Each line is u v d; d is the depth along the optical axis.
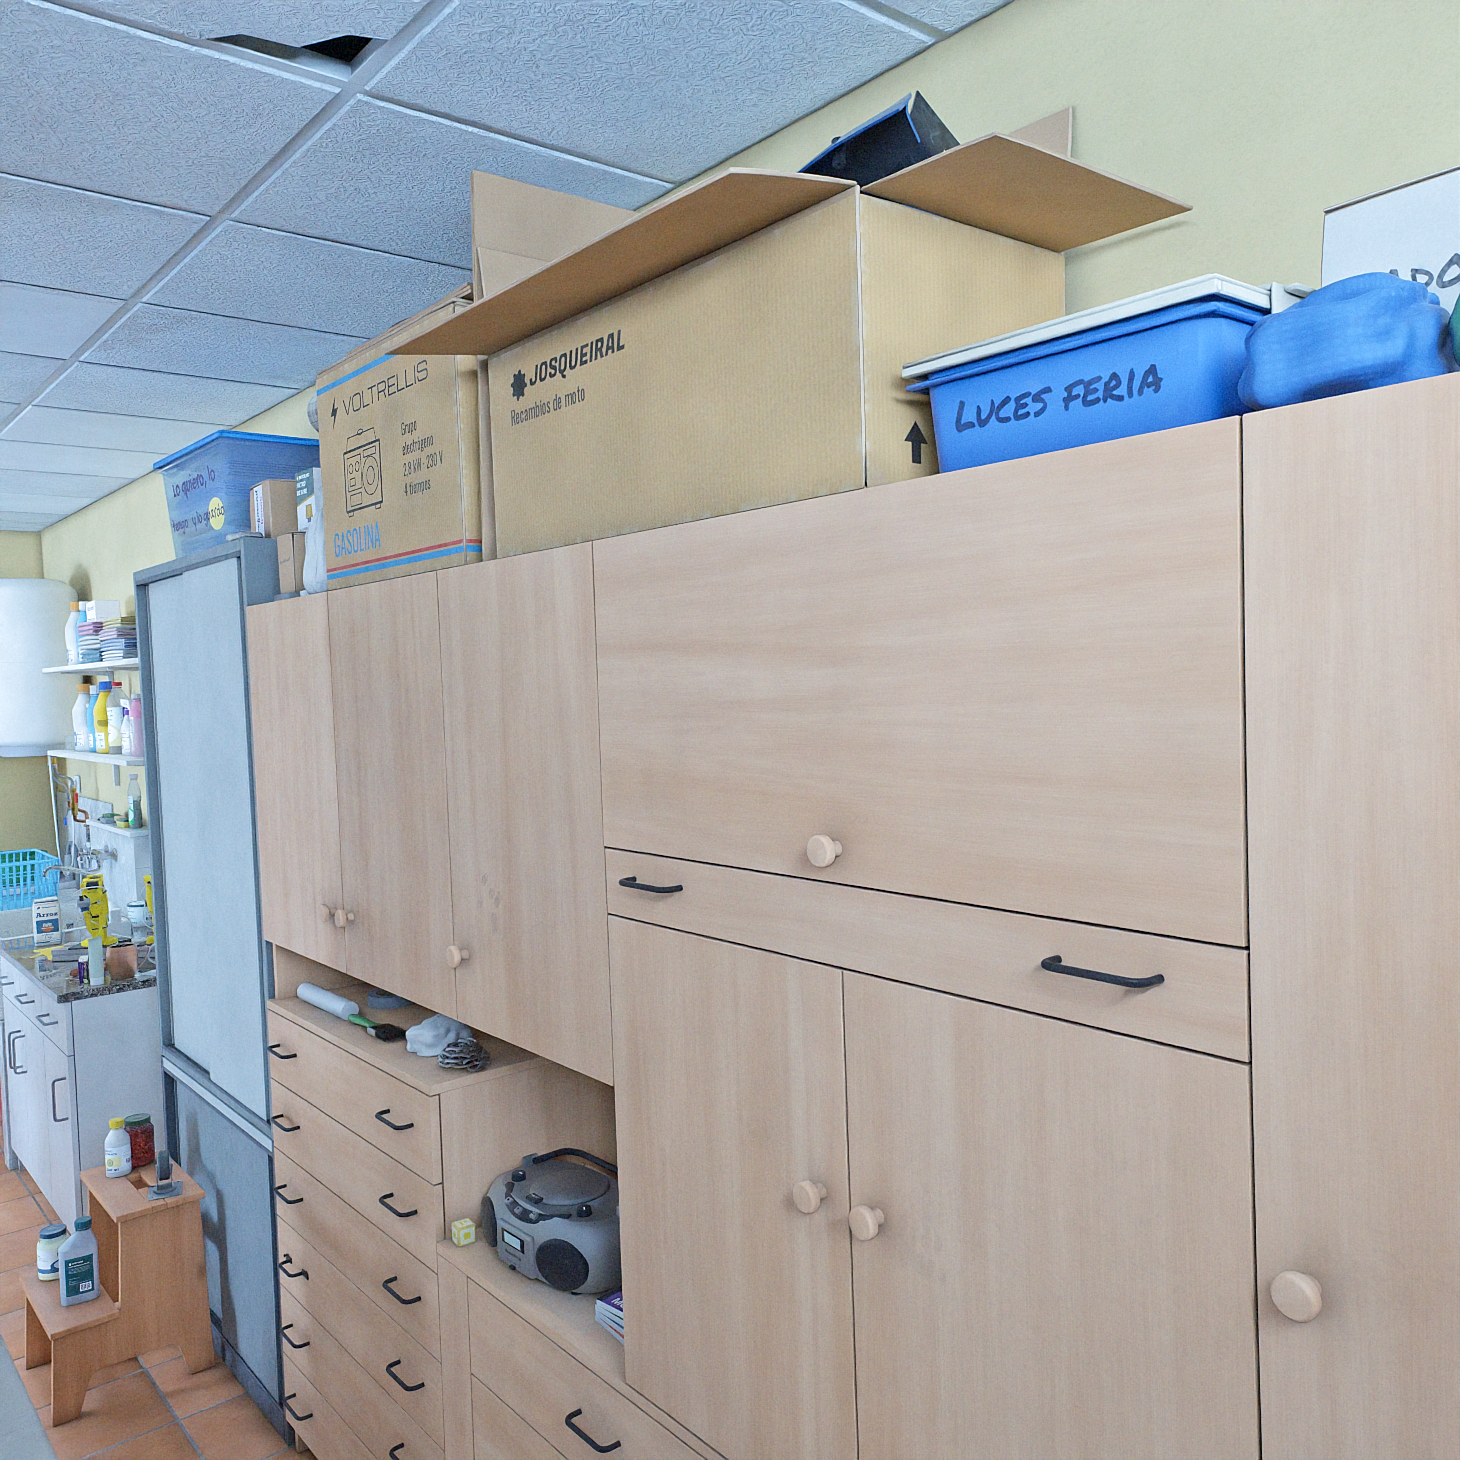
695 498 1.556
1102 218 1.424
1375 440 0.900
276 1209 2.923
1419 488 0.879
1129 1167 1.095
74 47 1.649
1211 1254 1.039
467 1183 2.263
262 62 1.709
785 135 1.961
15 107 1.811
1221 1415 1.042
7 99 1.787
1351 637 0.920
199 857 3.259
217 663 3.049
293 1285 2.828
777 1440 1.501
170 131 1.897
